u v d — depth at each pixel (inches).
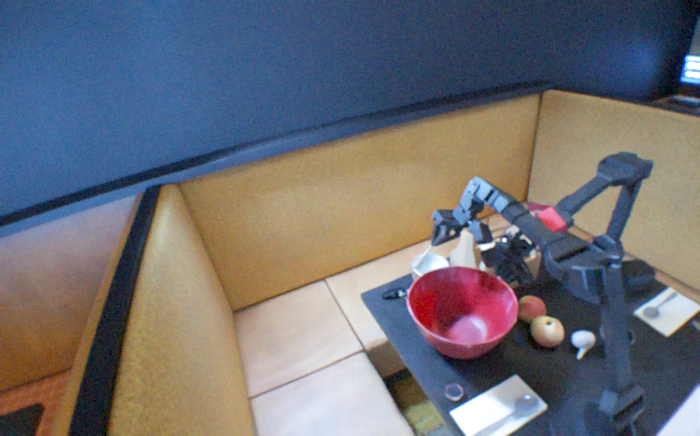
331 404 42.85
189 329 28.07
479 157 66.63
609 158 31.05
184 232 39.88
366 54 52.43
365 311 56.83
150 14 38.49
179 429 18.36
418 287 36.63
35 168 40.35
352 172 56.50
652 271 36.36
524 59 65.48
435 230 34.37
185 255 36.37
